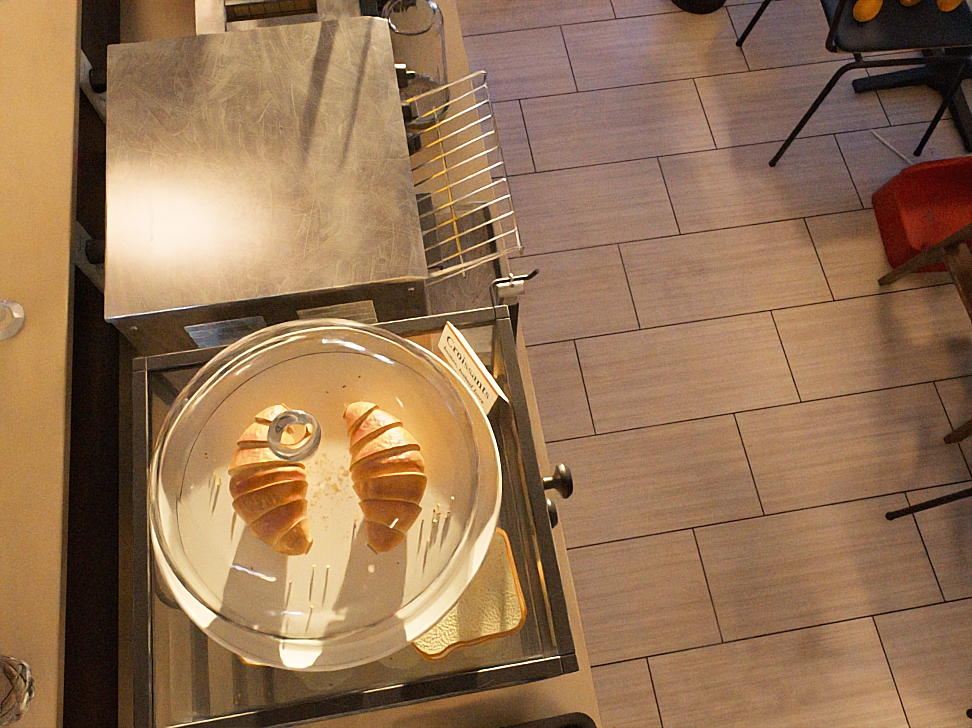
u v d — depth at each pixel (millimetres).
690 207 2523
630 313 2379
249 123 1003
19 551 942
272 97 1019
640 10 2828
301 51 1048
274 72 1034
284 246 938
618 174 2564
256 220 950
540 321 2363
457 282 1287
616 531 2134
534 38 2769
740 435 2242
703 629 2045
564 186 2543
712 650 2026
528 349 2328
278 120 1006
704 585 2086
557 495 2168
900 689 2000
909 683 2006
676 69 2731
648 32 2790
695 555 2115
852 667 2018
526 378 1274
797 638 2041
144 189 963
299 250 936
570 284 2411
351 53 1049
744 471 2204
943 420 2272
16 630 909
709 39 2784
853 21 2223
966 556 2128
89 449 1112
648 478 2191
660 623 2048
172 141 990
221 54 1044
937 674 2016
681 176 2566
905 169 2429
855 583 2096
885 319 2388
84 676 999
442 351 779
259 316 957
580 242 2467
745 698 1985
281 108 1013
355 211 958
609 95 2683
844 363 2332
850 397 2292
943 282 2440
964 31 2220
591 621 2047
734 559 2113
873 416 2272
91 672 1019
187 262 927
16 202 1121
